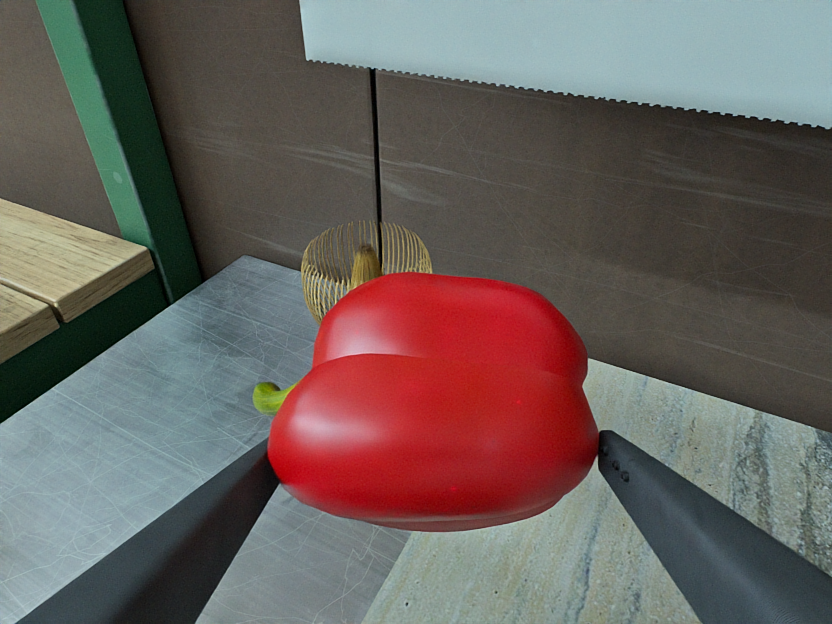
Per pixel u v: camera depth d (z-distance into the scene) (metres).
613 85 0.160
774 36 0.137
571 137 0.297
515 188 0.329
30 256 0.453
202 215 0.485
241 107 0.395
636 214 0.304
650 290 0.325
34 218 0.506
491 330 0.136
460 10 0.169
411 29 0.180
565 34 0.159
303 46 0.344
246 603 0.241
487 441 0.127
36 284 0.421
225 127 0.413
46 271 0.435
